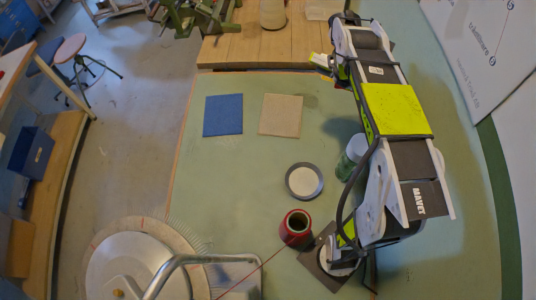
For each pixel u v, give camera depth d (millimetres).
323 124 775
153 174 1497
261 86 837
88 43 2120
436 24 333
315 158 729
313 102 808
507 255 190
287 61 858
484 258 229
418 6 385
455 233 301
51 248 1142
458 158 309
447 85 331
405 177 217
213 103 808
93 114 1636
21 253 989
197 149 745
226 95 820
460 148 305
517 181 191
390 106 256
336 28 351
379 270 582
